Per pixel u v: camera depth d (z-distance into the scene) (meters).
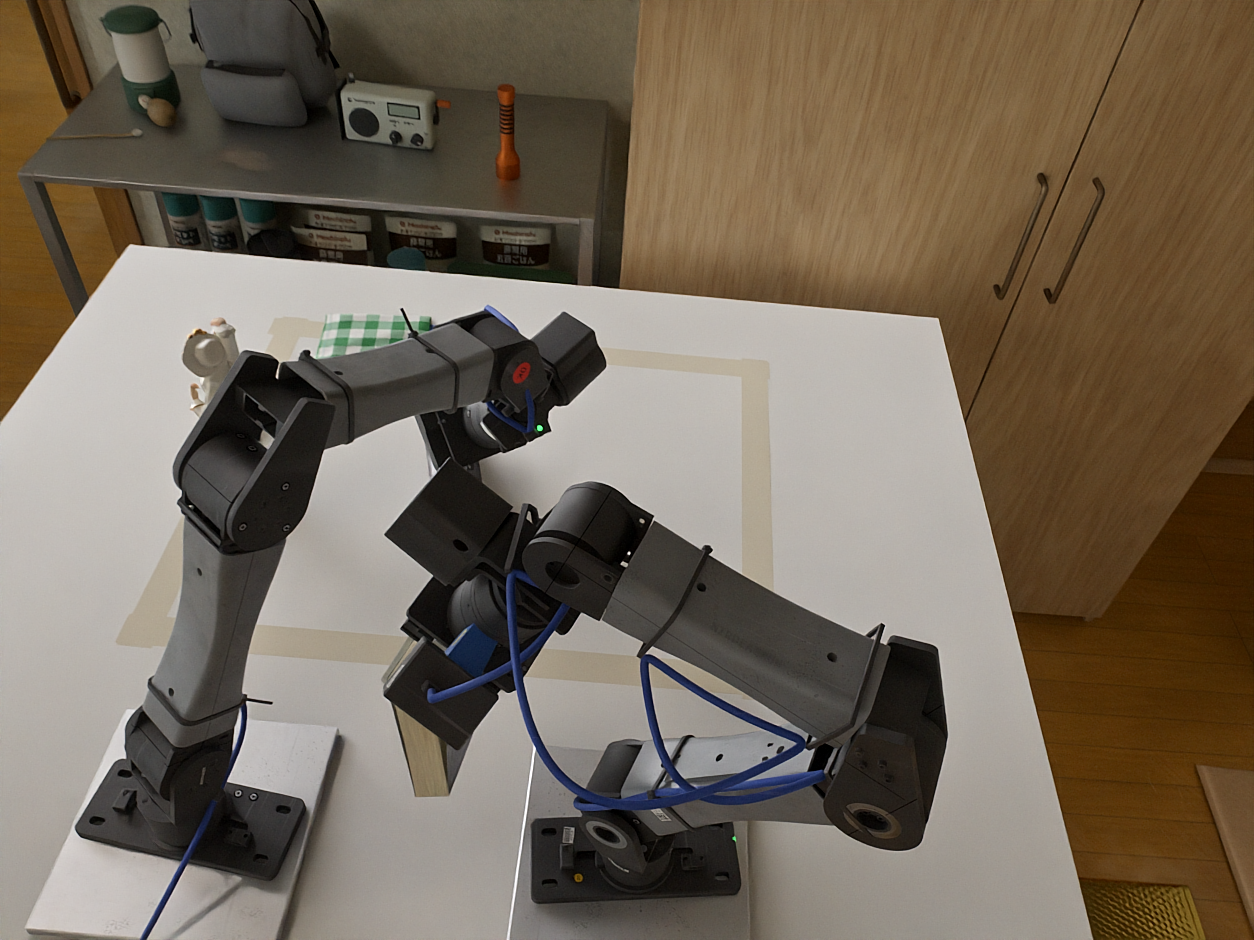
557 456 1.298
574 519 0.625
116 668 1.043
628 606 0.617
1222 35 1.334
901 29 1.345
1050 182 1.496
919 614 1.161
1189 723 2.131
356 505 1.218
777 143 1.469
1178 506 2.578
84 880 0.883
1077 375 1.758
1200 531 2.522
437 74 1.977
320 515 1.204
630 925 0.888
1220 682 2.209
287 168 1.736
